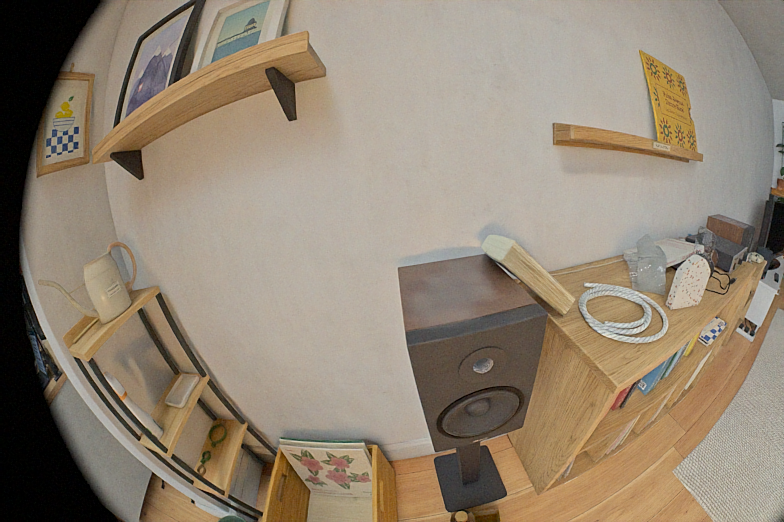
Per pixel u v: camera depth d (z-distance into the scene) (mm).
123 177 236
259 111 330
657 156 566
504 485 648
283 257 439
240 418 514
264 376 522
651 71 456
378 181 439
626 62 450
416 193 464
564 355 401
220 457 373
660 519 306
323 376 564
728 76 555
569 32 398
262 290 448
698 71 506
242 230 396
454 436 339
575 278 555
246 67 211
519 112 451
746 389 573
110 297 176
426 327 279
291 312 483
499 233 537
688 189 676
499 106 438
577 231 590
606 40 417
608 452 561
